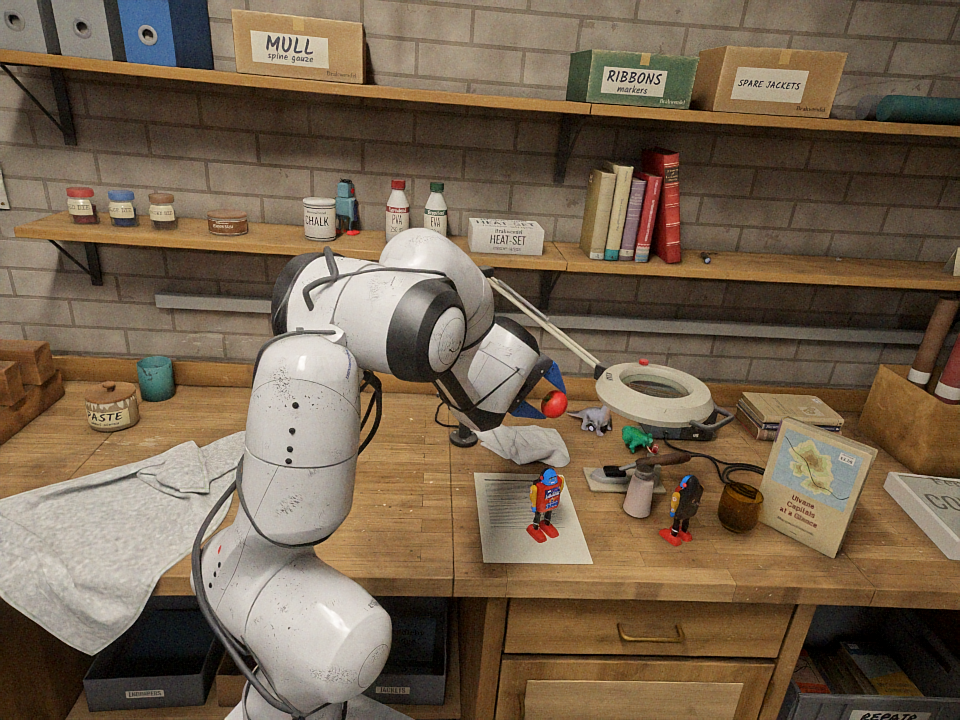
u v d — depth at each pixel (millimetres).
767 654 1311
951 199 1679
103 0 1191
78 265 1542
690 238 1679
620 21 1463
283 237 1468
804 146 1601
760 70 1320
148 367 1672
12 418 1445
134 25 1208
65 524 1189
